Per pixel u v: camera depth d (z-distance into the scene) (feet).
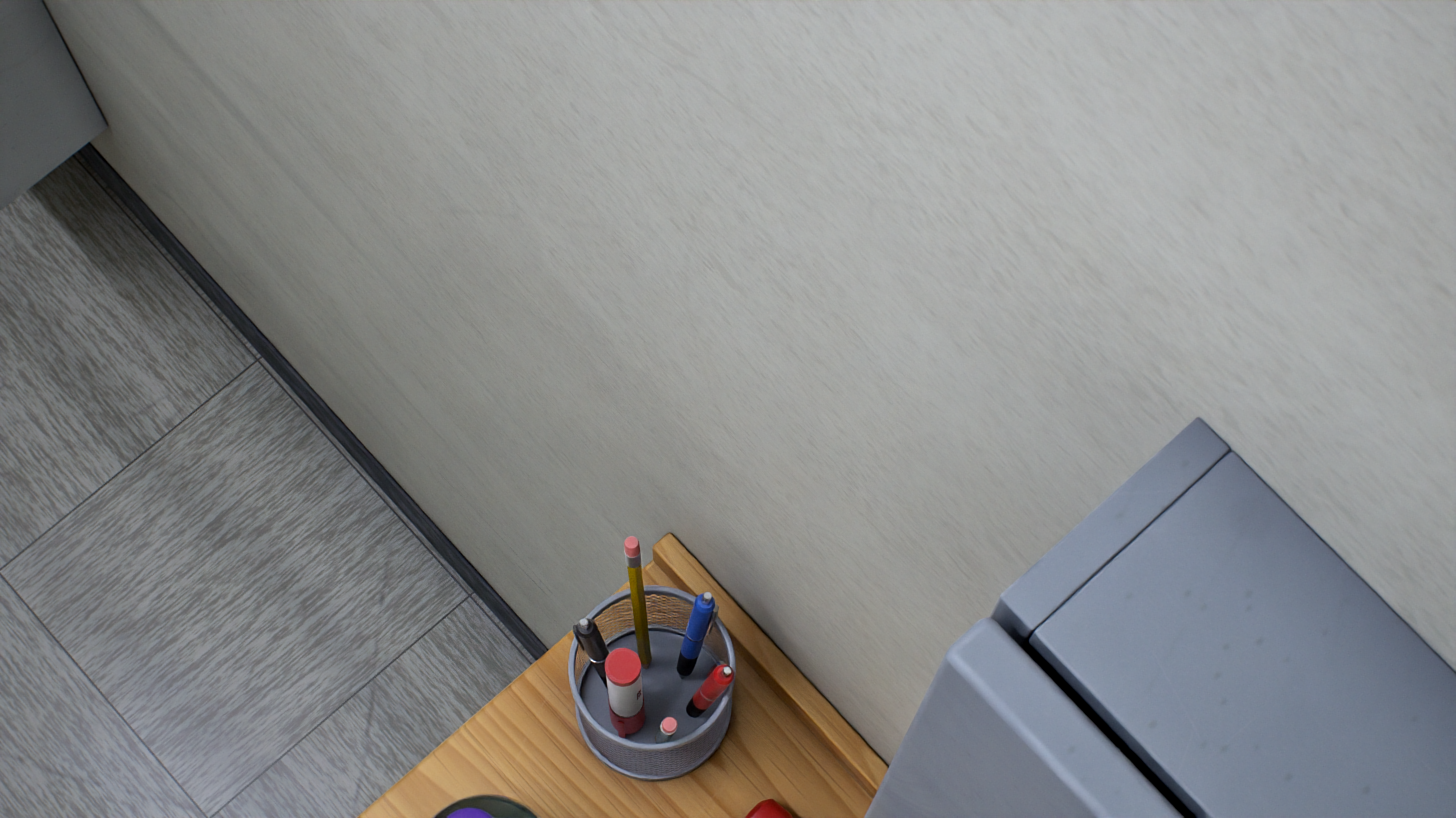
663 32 2.475
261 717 7.338
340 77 3.885
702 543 4.153
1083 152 1.879
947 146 2.087
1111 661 1.992
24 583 7.447
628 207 3.044
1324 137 1.574
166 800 7.265
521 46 2.927
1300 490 1.993
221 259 6.880
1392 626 2.003
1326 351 1.782
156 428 7.590
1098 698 1.984
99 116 6.723
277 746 7.314
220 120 5.164
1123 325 2.050
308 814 7.258
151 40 5.162
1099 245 1.976
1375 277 1.648
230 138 5.224
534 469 5.034
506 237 3.723
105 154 7.400
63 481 7.539
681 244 2.967
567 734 4.281
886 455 2.888
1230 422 2.011
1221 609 2.005
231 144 5.271
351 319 5.649
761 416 3.234
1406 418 1.754
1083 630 1.999
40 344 7.663
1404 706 1.984
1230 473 2.038
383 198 4.303
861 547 3.291
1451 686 1.989
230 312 7.496
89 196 7.805
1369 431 1.817
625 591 4.025
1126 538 2.021
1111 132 1.816
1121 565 2.015
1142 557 2.017
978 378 2.436
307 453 7.572
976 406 2.501
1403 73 1.450
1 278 7.724
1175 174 1.780
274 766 7.297
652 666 4.307
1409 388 1.719
